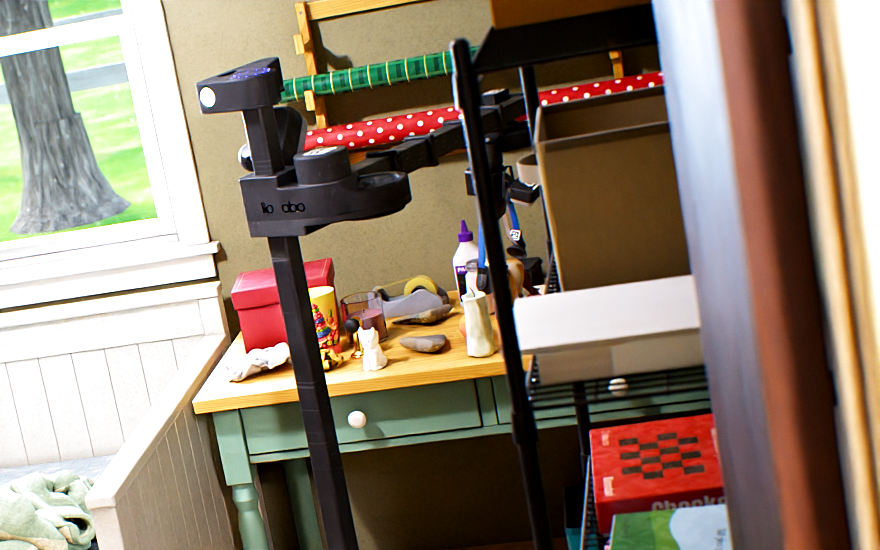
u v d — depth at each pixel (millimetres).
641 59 3968
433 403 3718
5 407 4438
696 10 1153
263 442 3822
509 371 2094
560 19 2268
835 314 970
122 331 4312
